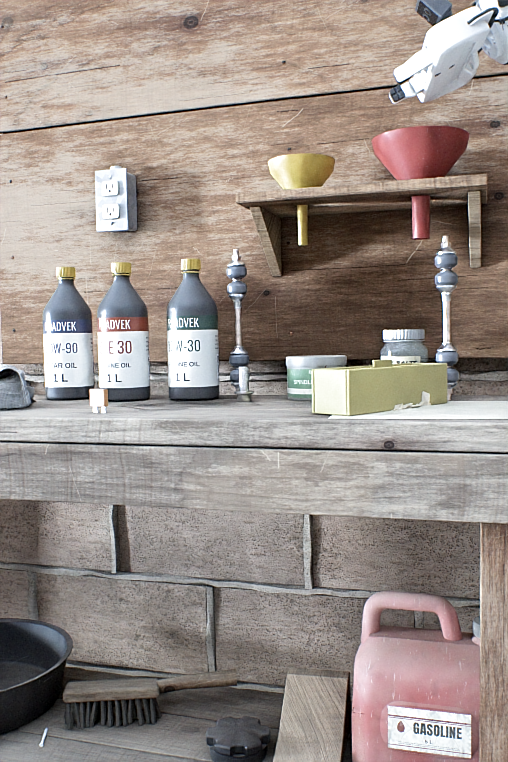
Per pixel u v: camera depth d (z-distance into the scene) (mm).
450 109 1240
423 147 1105
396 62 1261
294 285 1338
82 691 1238
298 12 1303
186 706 1310
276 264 1317
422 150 1108
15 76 1474
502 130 1219
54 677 1292
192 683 1260
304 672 1223
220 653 1488
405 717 1062
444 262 1118
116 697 1241
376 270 1294
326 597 1417
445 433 872
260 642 1462
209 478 954
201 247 1384
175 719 1266
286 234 1336
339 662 1417
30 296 1496
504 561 875
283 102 1322
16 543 1610
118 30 1404
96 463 1000
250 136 1343
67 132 1449
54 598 1590
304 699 1182
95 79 1424
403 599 1118
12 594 1621
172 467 968
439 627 1357
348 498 903
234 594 1471
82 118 1438
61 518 1573
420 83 1055
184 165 1383
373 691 1080
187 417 986
